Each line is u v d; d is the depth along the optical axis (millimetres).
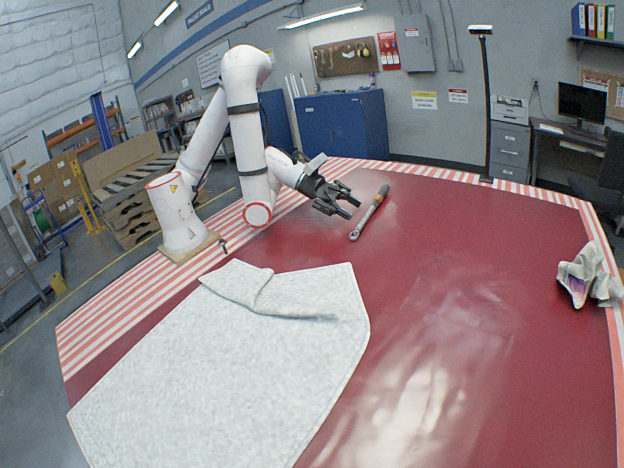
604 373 223
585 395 216
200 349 475
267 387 394
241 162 672
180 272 717
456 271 541
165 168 2711
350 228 761
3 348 1307
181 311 574
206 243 804
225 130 696
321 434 317
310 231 783
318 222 818
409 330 446
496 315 418
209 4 3501
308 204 932
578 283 366
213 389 396
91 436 287
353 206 867
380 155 3105
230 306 569
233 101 588
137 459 268
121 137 7081
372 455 275
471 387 321
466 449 242
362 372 396
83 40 4806
